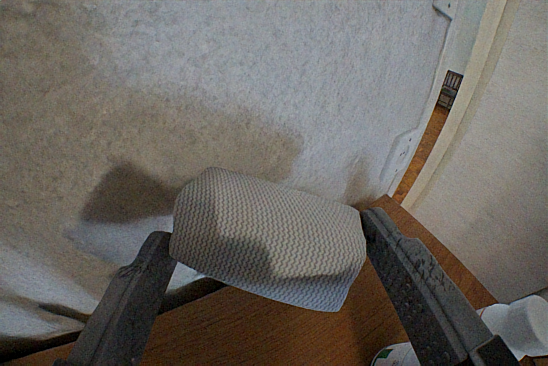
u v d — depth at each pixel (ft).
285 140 0.445
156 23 0.185
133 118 0.252
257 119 0.373
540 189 1.200
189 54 0.237
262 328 0.513
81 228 0.297
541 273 1.186
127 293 0.179
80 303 0.409
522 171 1.415
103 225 0.326
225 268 0.249
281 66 0.321
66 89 0.168
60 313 0.381
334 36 0.322
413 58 0.479
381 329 0.468
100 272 0.390
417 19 0.373
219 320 0.532
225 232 0.245
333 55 0.352
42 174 0.201
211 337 0.490
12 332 0.286
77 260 0.329
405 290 0.166
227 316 0.542
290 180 0.550
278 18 0.256
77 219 0.283
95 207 0.295
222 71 0.279
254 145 0.410
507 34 1.046
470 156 2.191
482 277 2.214
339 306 0.236
